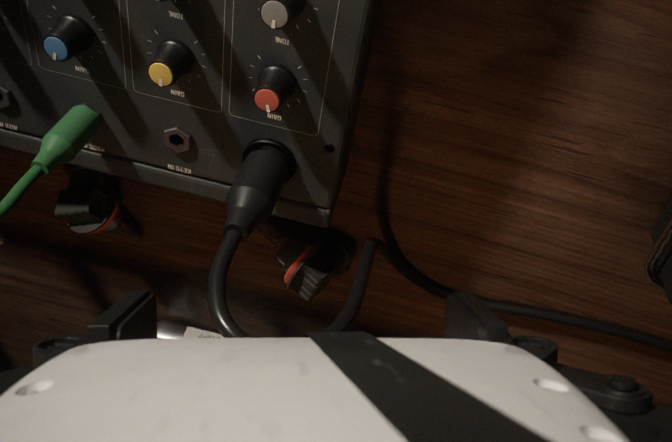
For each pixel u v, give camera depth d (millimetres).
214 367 102
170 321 432
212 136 261
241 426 78
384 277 366
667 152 280
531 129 285
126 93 255
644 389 135
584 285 341
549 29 254
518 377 104
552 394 98
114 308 165
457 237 336
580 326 354
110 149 277
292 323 411
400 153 307
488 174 306
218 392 90
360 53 225
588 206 307
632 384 133
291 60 231
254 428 77
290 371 100
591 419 90
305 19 220
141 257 396
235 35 229
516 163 298
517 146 292
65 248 405
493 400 92
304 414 82
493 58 267
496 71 270
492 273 348
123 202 367
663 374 375
